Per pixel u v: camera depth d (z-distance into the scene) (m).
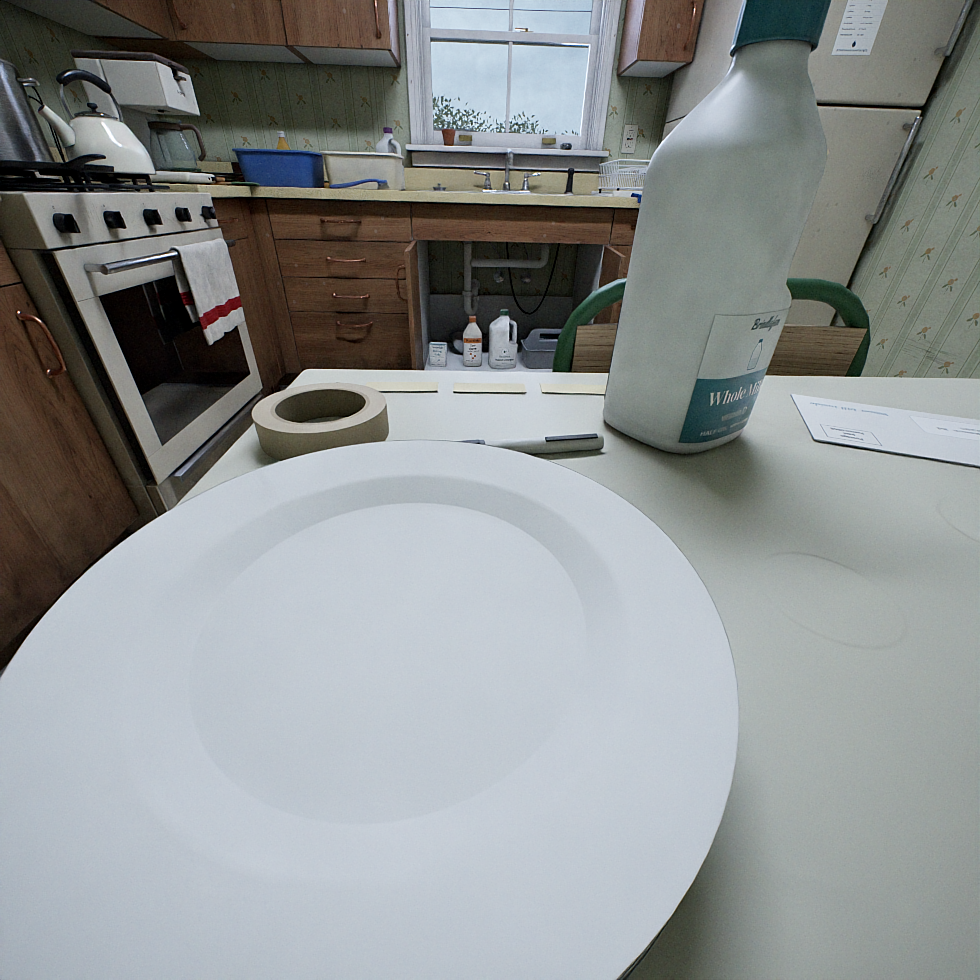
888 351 1.882
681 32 1.872
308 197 1.894
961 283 1.602
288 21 1.820
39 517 1.001
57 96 1.672
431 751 0.128
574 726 0.132
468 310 2.472
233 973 0.083
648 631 0.154
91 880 0.094
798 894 0.123
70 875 0.094
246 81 2.148
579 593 0.180
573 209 1.980
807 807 0.141
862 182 1.821
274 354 2.197
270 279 2.099
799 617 0.206
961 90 1.604
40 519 1.004
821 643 0.194
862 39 1.584
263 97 2.182
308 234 2.003
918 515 0.276
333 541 0.204
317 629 0.163
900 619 0.206
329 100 2.195
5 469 0.928
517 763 0.126
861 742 0.159
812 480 0.308
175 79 1.437
